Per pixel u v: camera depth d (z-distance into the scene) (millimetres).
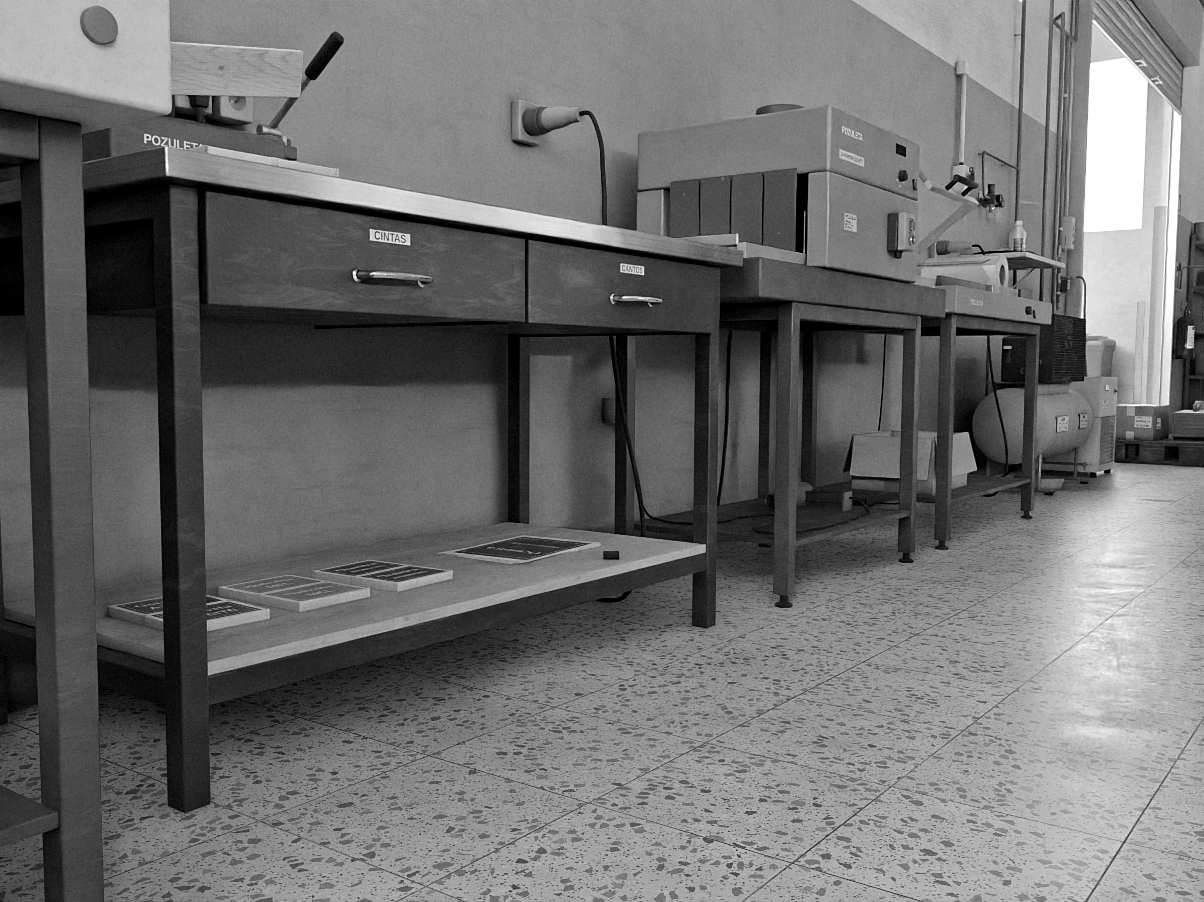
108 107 960
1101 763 1641
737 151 2837
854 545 3673
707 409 2446
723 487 3748
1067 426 5354
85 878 1061
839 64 4307
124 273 1518
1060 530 4048
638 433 3325
